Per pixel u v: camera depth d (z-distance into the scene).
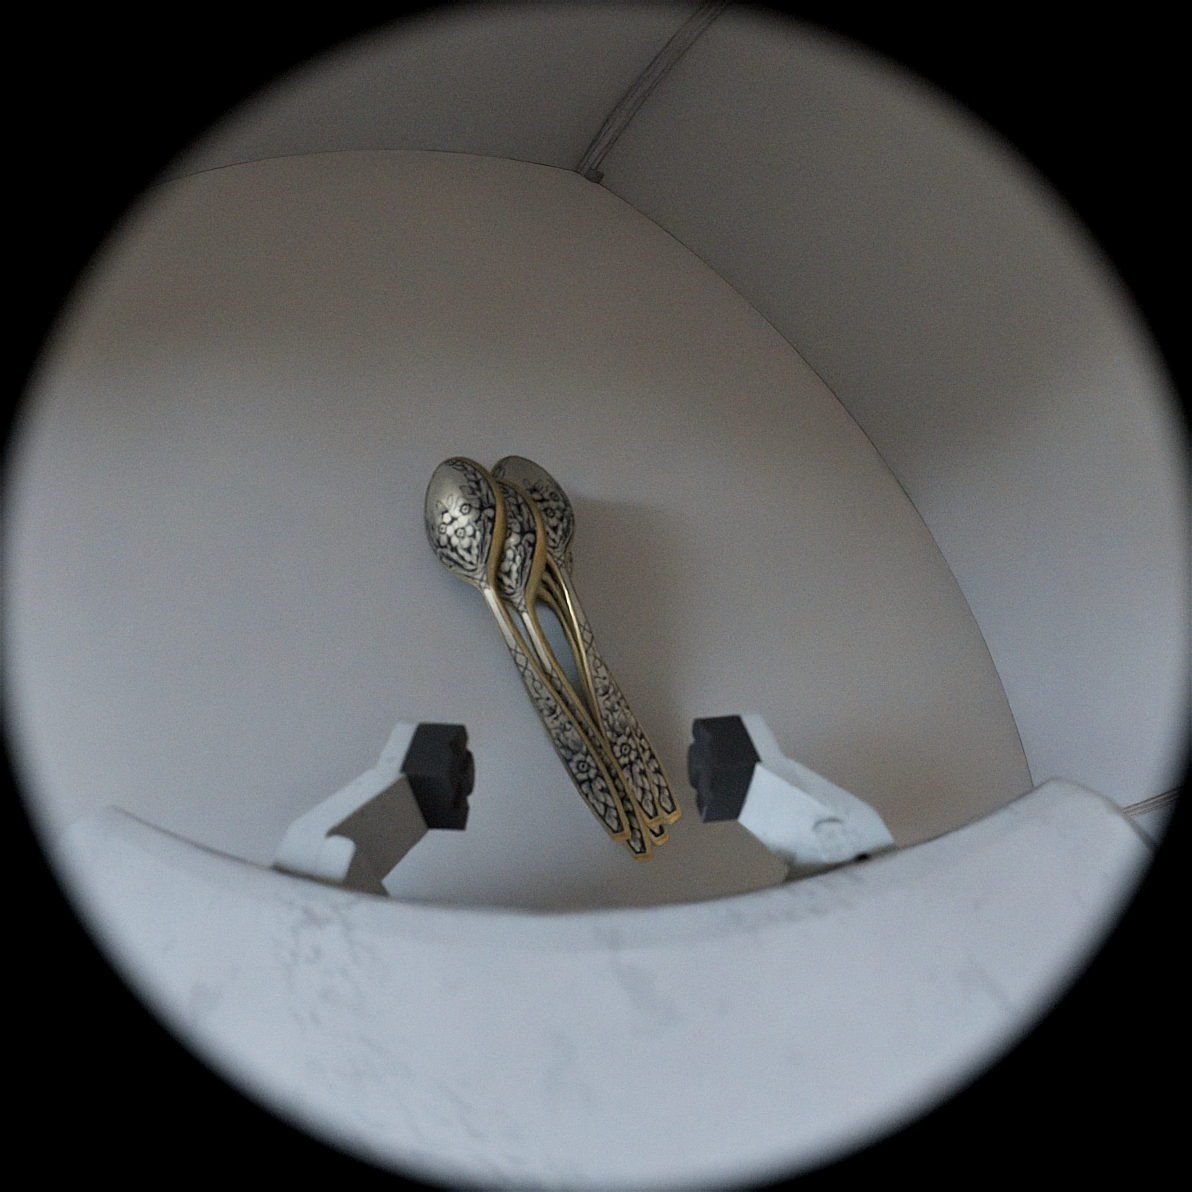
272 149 0.167
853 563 0.295
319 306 0.152
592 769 0.130
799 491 0.291
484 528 0.128
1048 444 0.314
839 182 0.302
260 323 0.133
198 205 0.126
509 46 0.191
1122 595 0.299
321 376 0.141
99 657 0.069
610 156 0.421
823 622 0.242
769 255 0.415
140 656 0.078
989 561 0.439
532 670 0.130
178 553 0.094
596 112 0.344
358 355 0.154
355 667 0.115
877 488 0.407
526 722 0.135
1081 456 0.286
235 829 0.078
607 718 0.137
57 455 0.068
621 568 0.178
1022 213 0.185
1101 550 0.307
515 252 0.248
